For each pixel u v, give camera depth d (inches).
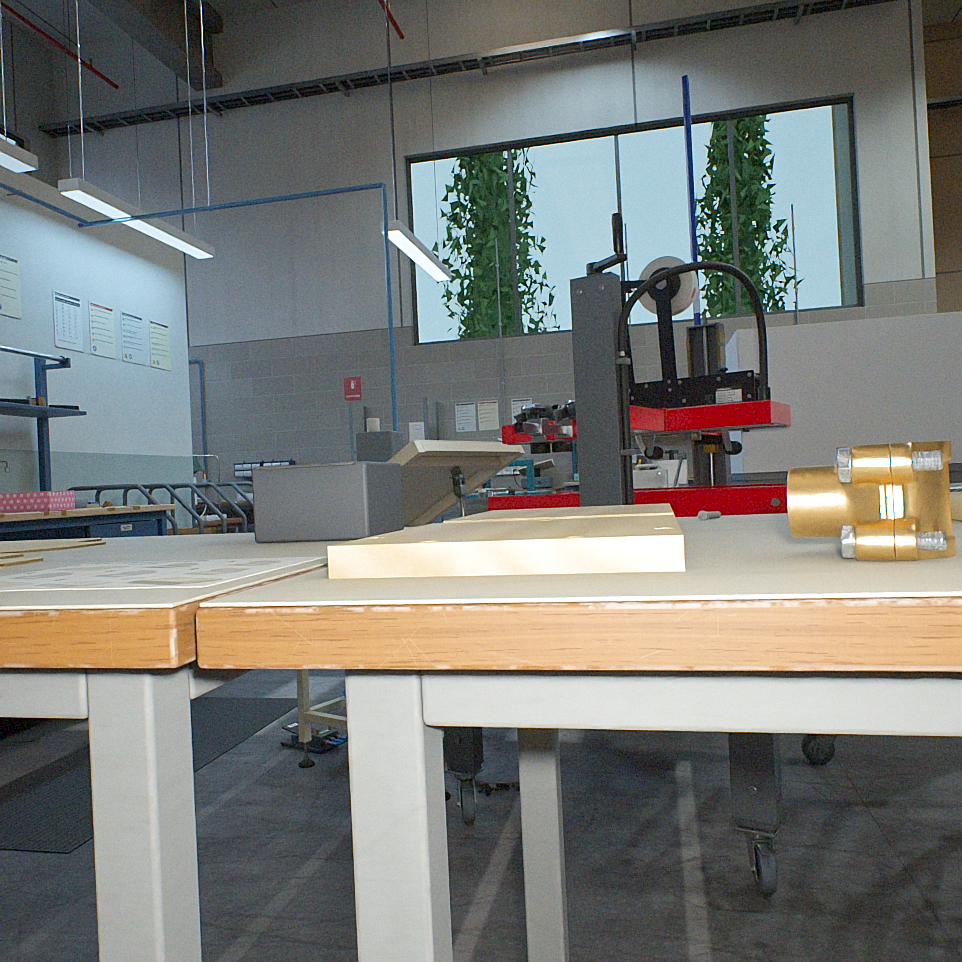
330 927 66.95
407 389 330.17
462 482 106.82
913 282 288.58
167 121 353.78
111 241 183.58
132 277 190.44
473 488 118.70
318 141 338.28
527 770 33.33
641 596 12.69
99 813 17.00
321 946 64.22
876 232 291.19
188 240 190.52
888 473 15.45
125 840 16.86
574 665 12.83
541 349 318.01
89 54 362.23
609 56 311.77
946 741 104.41
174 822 17.36
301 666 13.87
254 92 333.27
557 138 319.26
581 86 314.17
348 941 64.75
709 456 105.93
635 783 95.16
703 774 96.98
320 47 337.92
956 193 377.89
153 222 177.29
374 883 15.66
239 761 109.73
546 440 88.51
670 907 67.55
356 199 334.69
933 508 15.83
